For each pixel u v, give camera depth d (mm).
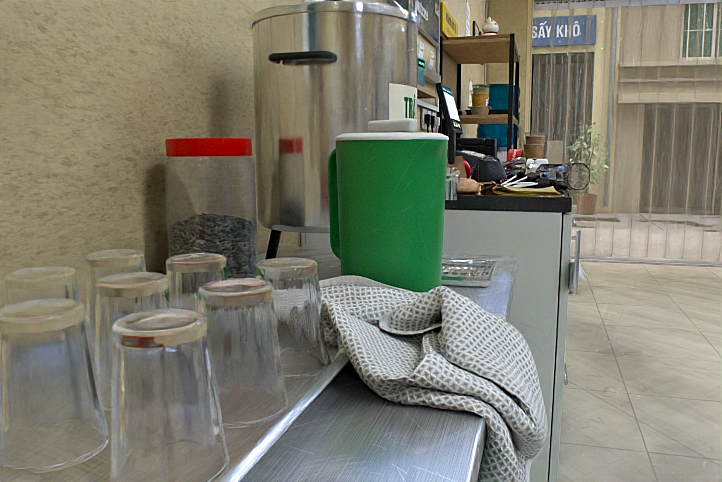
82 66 663
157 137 803
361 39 794
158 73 799
